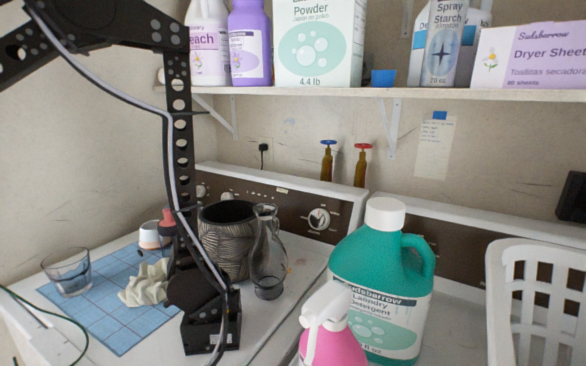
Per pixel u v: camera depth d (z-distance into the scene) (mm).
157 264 687
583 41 442
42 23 274
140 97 944
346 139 957
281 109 1050
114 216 939
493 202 794
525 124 706
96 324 565
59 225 809
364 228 466
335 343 349
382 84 609
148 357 498
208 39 812
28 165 728
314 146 1027
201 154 1210
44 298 635
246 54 754
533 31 469
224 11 829
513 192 763
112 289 662
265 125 1109
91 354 504
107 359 495
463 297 646
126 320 575
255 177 956
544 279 582
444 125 796
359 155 890
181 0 1009
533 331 439
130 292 600
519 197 759
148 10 315
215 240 630
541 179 724
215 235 629
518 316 598
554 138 687
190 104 386
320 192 838
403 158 881
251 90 754
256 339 534
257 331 552
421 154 850
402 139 866
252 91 754
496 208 794
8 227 715
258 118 1116
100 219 902
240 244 639
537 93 468
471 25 571
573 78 459
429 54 554
